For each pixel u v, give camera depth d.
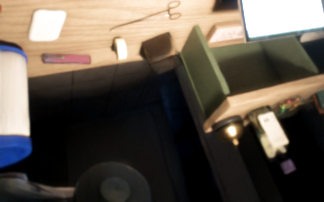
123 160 2.998
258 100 0.730
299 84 0.791
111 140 3.091
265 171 1.828
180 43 0.901
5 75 0.564
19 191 0.061
